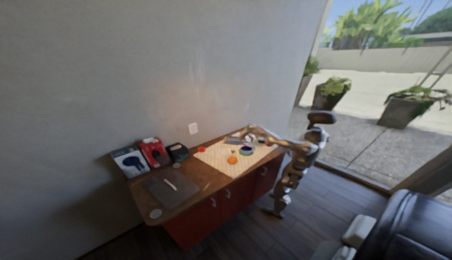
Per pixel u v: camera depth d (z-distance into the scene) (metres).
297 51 1.426
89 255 1.270
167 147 1.118
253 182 1.226
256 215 1.498
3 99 0.582
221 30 0.917
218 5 0.835
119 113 0.839
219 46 0.963
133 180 0.988
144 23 0.699
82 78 0.678
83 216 1.055
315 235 1.312
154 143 0.961
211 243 1.300
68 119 0.726
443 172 1.228
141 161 0.982
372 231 0.792
